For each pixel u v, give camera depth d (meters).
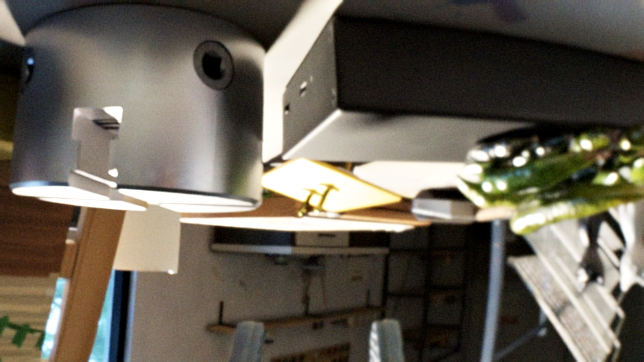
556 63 0.121
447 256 3.944
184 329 2.832
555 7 0.105
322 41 0.144
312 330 3.390
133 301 2.699
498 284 0.942
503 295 4.570
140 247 0.515
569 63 0.120
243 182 0.144
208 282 2.957
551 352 3.846
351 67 0.129
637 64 0.116
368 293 3.769
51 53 0.150
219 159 0.139
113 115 0.145
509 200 0.144
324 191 0.334
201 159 0.136
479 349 4.661
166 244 0.528
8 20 0.161
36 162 0.145
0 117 0.200
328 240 2.644
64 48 0.147
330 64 0.136
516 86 0.122
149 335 2.712
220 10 0.143
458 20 0.126
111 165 0.134
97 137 0.156
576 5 0.101
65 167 0.138
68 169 0.138
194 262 2.922
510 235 3.990
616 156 0.119
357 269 3.726
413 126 0.136
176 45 0.140
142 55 0.139
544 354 3.916
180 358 2.795
